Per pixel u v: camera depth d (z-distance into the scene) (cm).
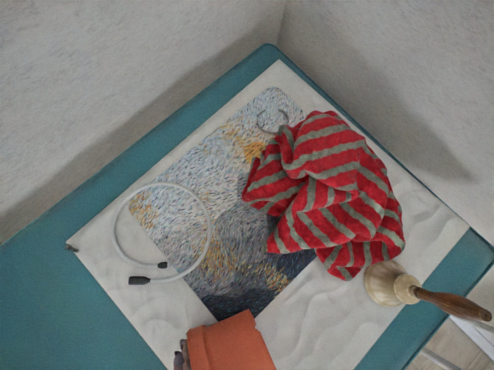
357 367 37.7
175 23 39.1
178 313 38.4
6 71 28.3
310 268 40.3
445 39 37.8
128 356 37.5
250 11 49.8
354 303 39.2
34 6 25.7
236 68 49.1
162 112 55.2
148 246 40.5
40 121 35.8
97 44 33.0
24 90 31.1
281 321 38.5
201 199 42.1
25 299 38.8
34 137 37.2
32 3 25.4
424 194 43.3
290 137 38.0
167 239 40.6
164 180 42.7
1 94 29.7
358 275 40.1
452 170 52.3
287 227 36.8
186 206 41.8
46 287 39.2
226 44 52.5
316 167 34.3
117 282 39.2
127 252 40.3
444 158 51.8
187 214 41.5
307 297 39.3
